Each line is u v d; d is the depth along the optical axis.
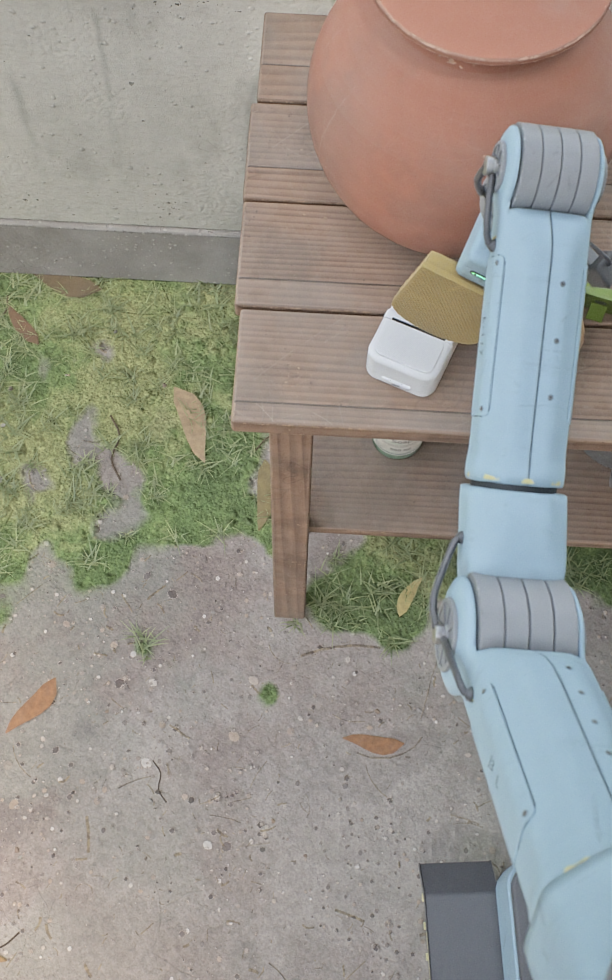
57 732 1.937
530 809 0.750
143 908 1.832
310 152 1.457
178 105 1.846
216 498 2.103
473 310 1.138
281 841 1.874
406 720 1.952
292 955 1.809
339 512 1.746
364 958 1.808
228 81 1.794
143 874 1.852
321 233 1.410
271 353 1.346
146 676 1.975
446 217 1.221
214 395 2.183
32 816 1.884
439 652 0.968
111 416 2.157
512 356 0.948
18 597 2.026
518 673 0.851
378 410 1.319
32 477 2.114
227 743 1.933
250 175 1.443
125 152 1.952
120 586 2.036
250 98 1.824
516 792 0.770
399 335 1.305
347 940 1.818
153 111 1.861
